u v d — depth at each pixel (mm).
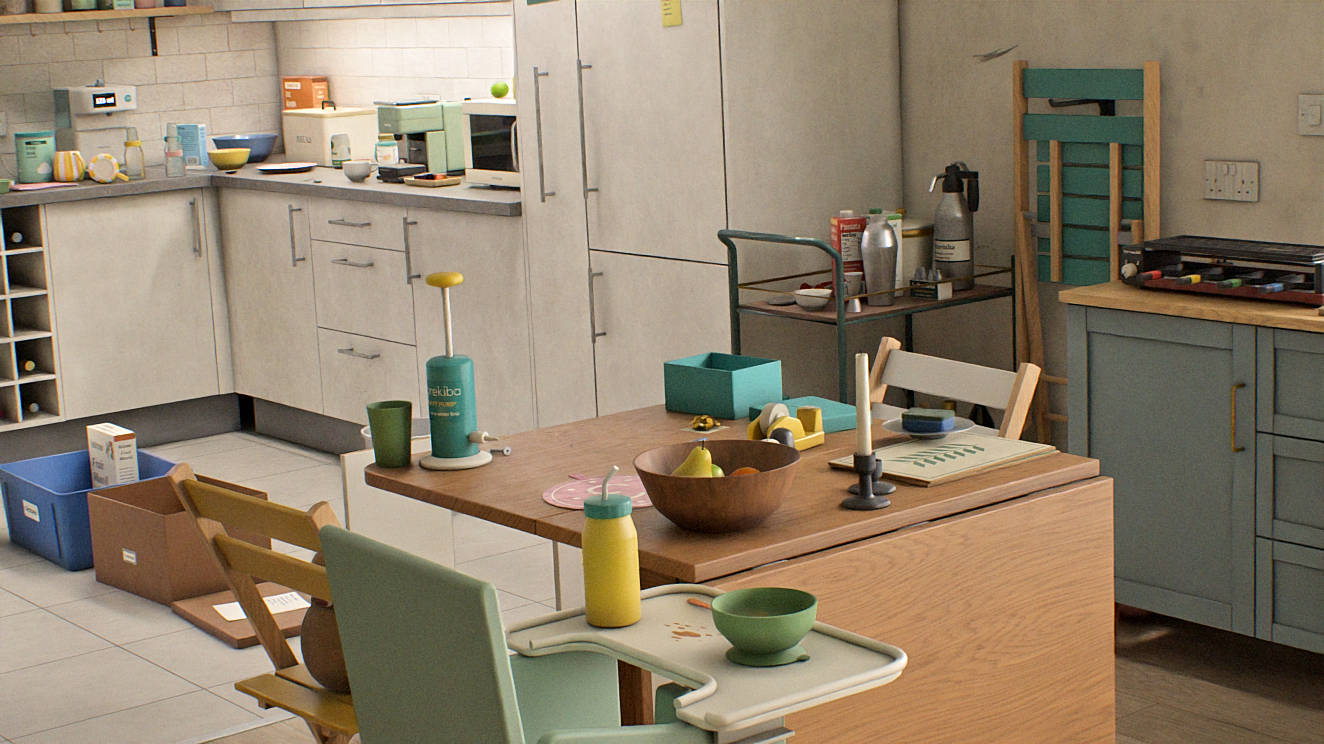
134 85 7738
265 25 8032
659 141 5423
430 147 6678
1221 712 4334
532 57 5800
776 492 2944
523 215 5944
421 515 4591
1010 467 3267
